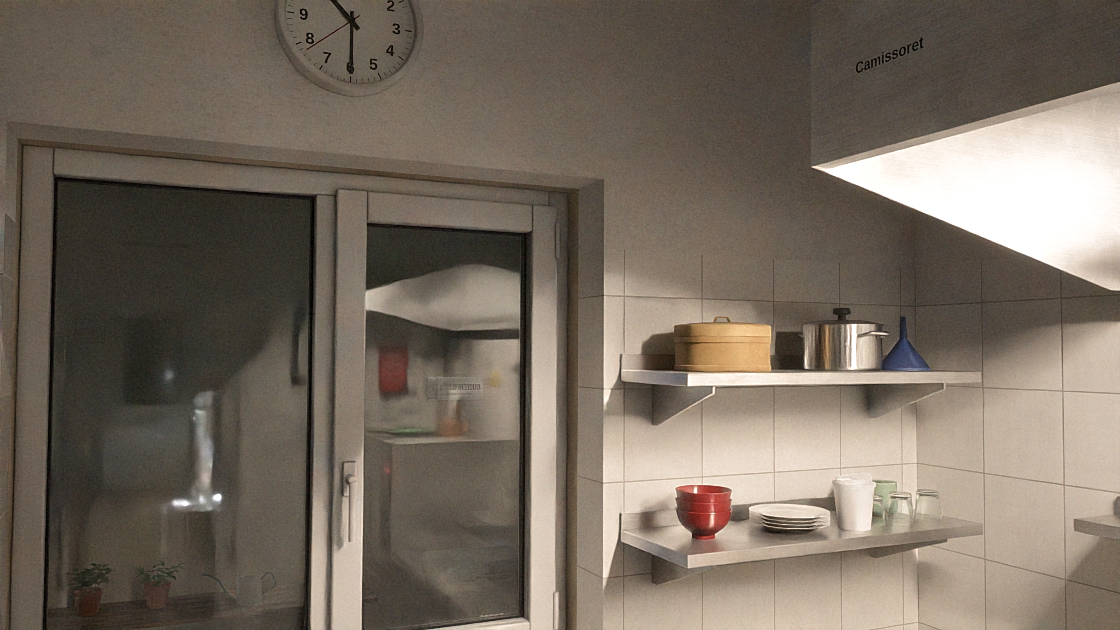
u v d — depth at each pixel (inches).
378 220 73.02
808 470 83.14
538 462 78.25
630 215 75.98
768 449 81.29
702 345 70.00
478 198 77.58
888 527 76.04
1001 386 80.19
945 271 86.10
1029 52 40.81
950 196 58.87
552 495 78.72
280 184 70.63
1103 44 37.63
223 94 62.53
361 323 72.12
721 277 79.71
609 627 73.94
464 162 69.86
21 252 63.06
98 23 59.37
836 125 52.26
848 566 84.79
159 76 60.83
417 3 66.69
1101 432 71.70
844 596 84.48
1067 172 63.82
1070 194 63.89
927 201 57.98
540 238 78.99
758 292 81.36
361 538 71.60
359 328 72.04
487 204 76.99
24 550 62.58
